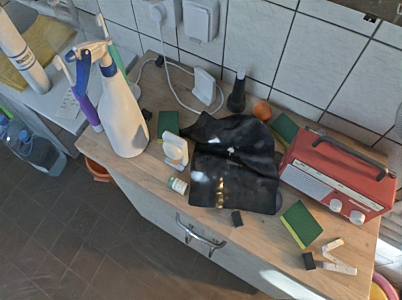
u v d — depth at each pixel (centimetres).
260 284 99.3
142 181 59.4
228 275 124.2
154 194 58.1
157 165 61.2
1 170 151.7
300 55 54.9
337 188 48.3
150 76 74.6
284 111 68.2
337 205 50.4
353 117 59.6
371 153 62.1
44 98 77.2
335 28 46.8
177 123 64.0
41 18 91.1
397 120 47.7
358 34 45.4
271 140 59.1
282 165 54.9
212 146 61.8
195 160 59.8
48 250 130.1
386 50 44.7
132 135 56.1
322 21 47.1
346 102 57.6
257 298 119.3
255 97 70.5
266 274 77.3
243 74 59.0
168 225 105.5
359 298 47.4
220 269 125.6
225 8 55.7
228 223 54.7
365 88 52.5
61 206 141.1
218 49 65.9
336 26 46.4
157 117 67.8
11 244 131.2
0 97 134.5
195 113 68.2
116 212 139.4
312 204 56.3
